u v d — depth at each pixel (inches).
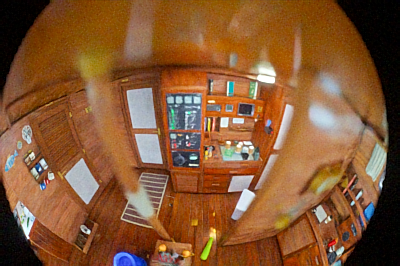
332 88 7.69
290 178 16.78
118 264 23.13
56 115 34.23
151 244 46.29
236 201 73.75
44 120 25.82
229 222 59.89
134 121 83.05
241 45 9.55
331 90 7.98
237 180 70.57
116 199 70.47
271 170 17.88
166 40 9.93
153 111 78.59
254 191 79.66
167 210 68.61
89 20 2.50
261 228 31.72
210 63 27.52
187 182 73.34
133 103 76.09
